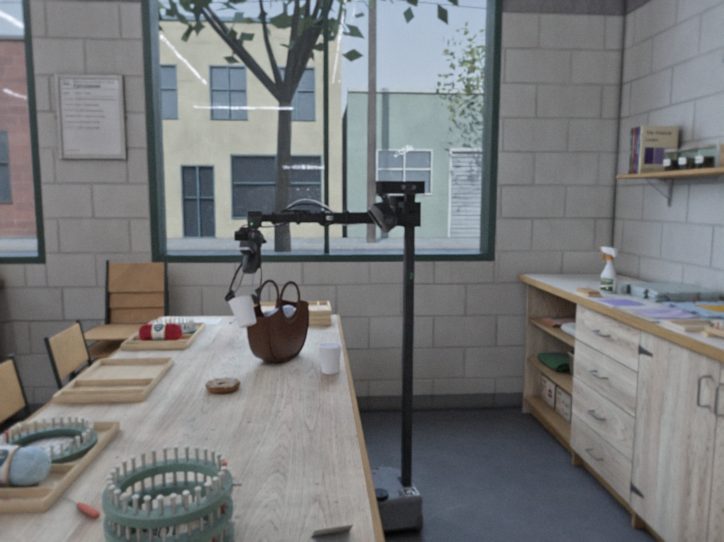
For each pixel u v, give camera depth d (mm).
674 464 2083
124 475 1023
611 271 2853
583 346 2787
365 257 3567
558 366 3296
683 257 2965
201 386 1844
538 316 3591
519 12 3460
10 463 1169
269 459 1331
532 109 3533
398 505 2303
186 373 1979
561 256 3661
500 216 3601
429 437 3290
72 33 3287
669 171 2680
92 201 3408
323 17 3470
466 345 3682
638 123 3370
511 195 3587
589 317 2724
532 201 3601
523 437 3293
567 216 3630
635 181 3404
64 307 3468
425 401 3707
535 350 3617
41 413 1611
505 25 3460
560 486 2734
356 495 1171
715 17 2717
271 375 1959
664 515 2145
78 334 2568
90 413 1611
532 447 3161
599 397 2633
